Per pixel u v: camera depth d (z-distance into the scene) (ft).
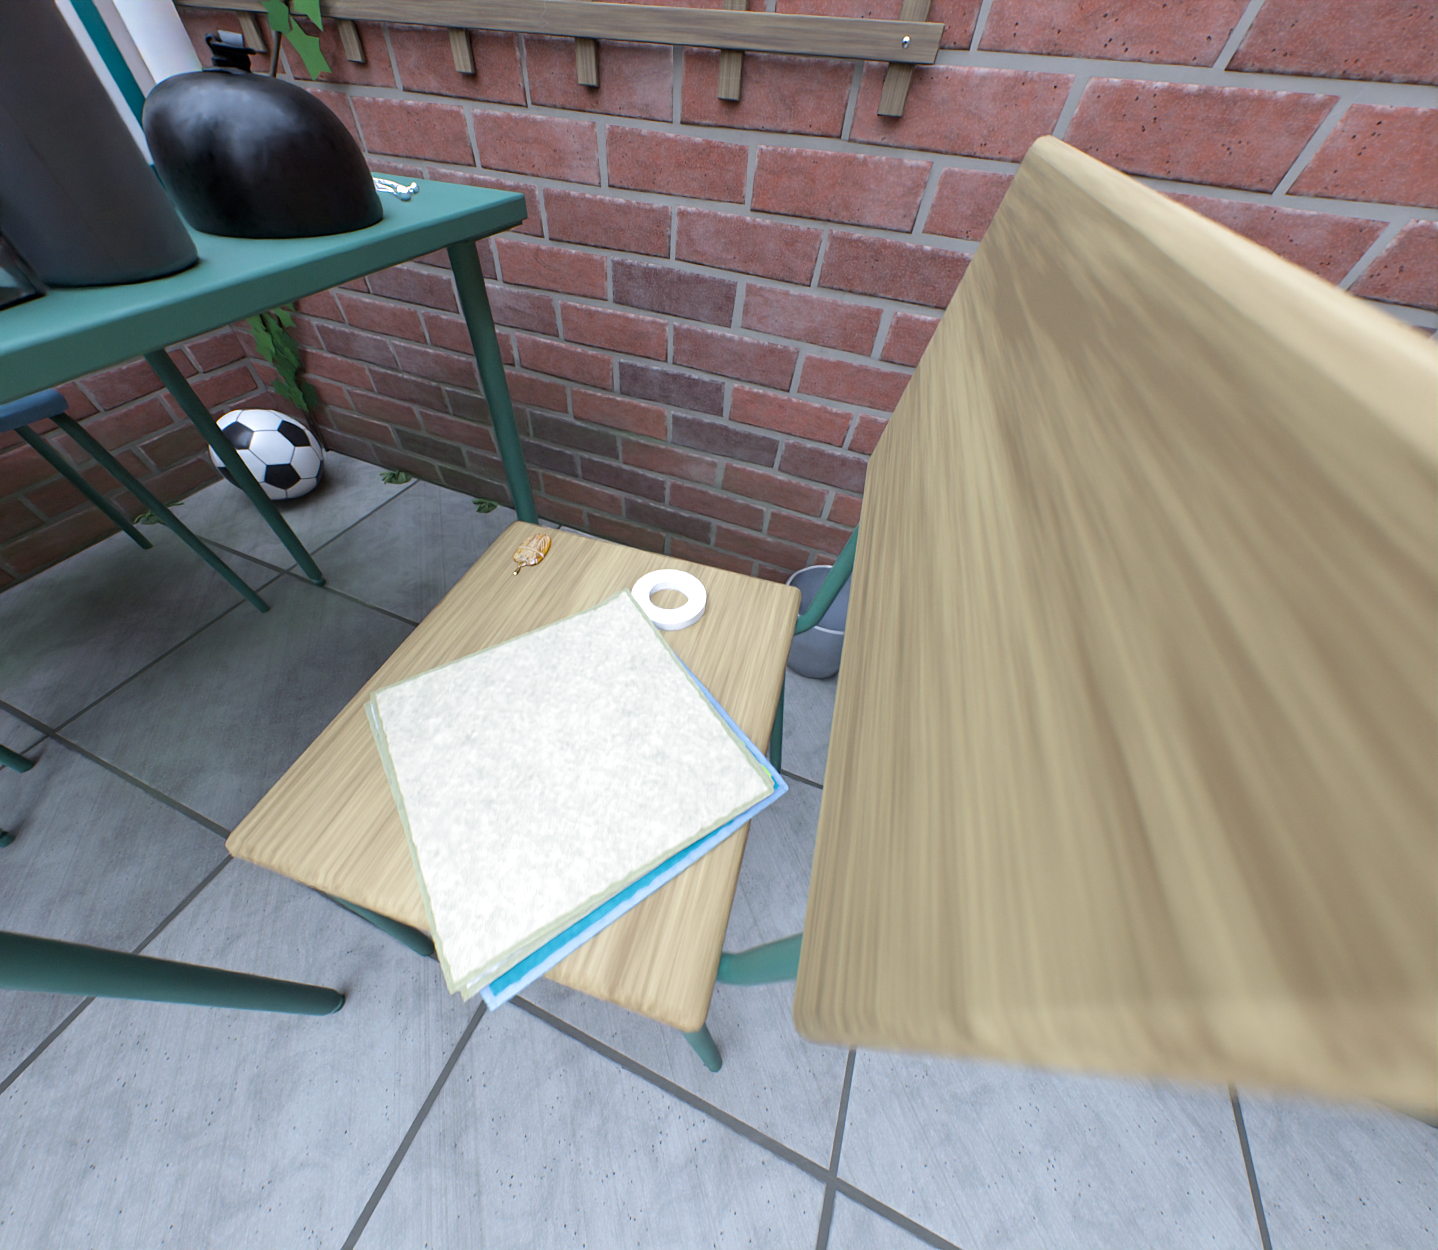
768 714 1.411
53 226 0.795
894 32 1.687
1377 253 1.671
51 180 0.768
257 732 2.873
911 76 1.760
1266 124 1.575
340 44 2.410
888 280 2.220
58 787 2.612
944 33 1.695
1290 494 0.222
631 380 3.052
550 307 2.929
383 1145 1.842
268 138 1.017
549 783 1.211
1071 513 0.374
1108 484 0.344
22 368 0.728
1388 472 0.189
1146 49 1.569
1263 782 0.194
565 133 2.308
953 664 0.472
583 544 1.839
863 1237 1.754
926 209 2.021
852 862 0.539
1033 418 0.488
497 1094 1.943
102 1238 1.670
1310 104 1.522
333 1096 1.918
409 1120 1.887
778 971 0.787
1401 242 1.631
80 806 2.557
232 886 2.358
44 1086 1.895
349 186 1.141
